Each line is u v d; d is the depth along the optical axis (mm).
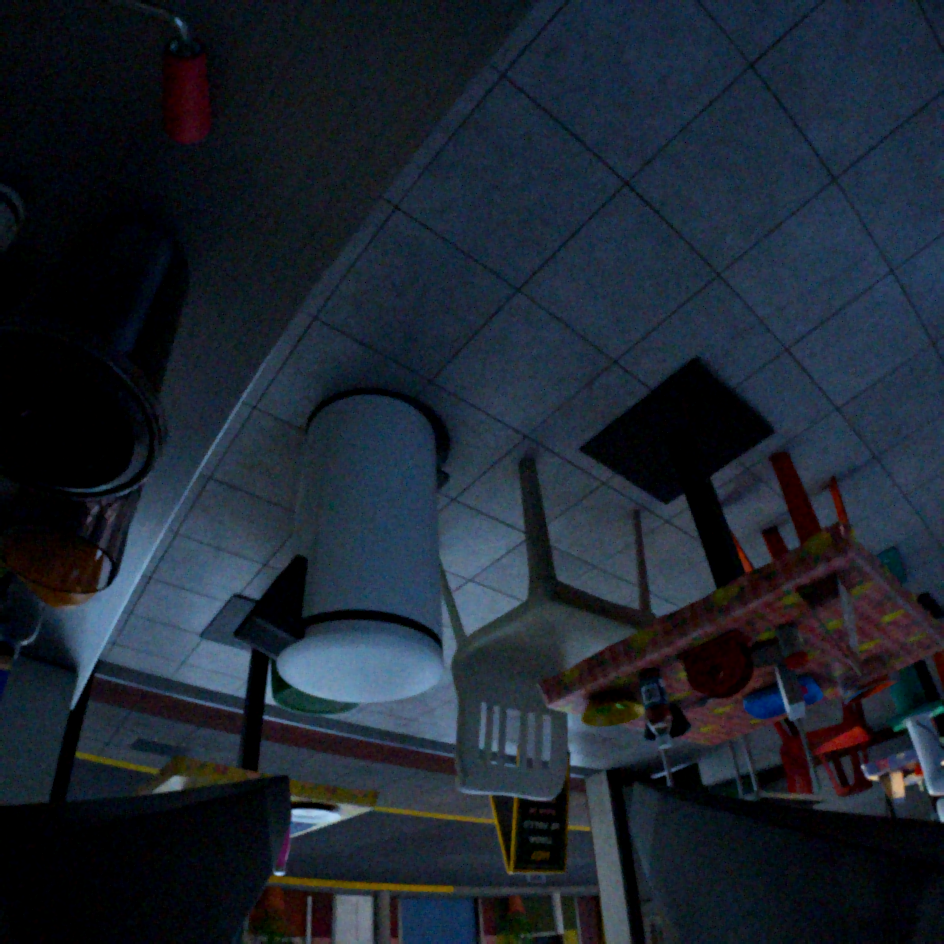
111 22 202
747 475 1869
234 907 89
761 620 1054
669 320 1396
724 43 892
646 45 902
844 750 4757
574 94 976
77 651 657
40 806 65
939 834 55
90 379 211
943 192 1094
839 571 935
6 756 596
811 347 1462
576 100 986
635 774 4770
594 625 1680
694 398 1590
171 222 283
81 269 233
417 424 1536
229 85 233
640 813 112
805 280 1301
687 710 1409
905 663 1311
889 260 1245
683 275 1296
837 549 905
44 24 196
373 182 278
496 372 1507
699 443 1732
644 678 1178
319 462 1418
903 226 1171
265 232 295
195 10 204
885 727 4504
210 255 302
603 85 963
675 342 1449
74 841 56
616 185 1124
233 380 372
